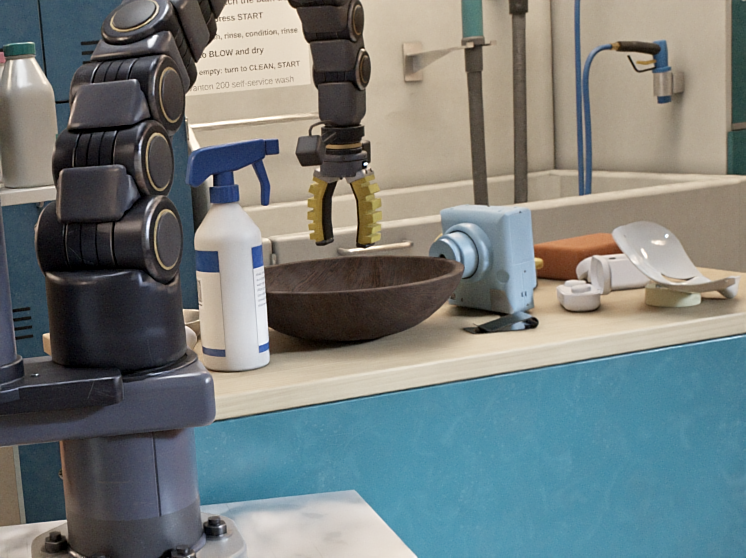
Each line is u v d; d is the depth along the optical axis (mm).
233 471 1115
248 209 3347
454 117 3516
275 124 3376
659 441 1234
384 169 3481
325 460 1138
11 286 2502
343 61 1221
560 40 3535
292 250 2618
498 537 1200
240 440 1112
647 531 1246
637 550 1246
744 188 2901
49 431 808
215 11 940
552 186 3555
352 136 1249
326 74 1243
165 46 860
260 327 1193
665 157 3191
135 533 832
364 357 1205
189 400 808
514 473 1194
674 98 3133
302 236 2623
